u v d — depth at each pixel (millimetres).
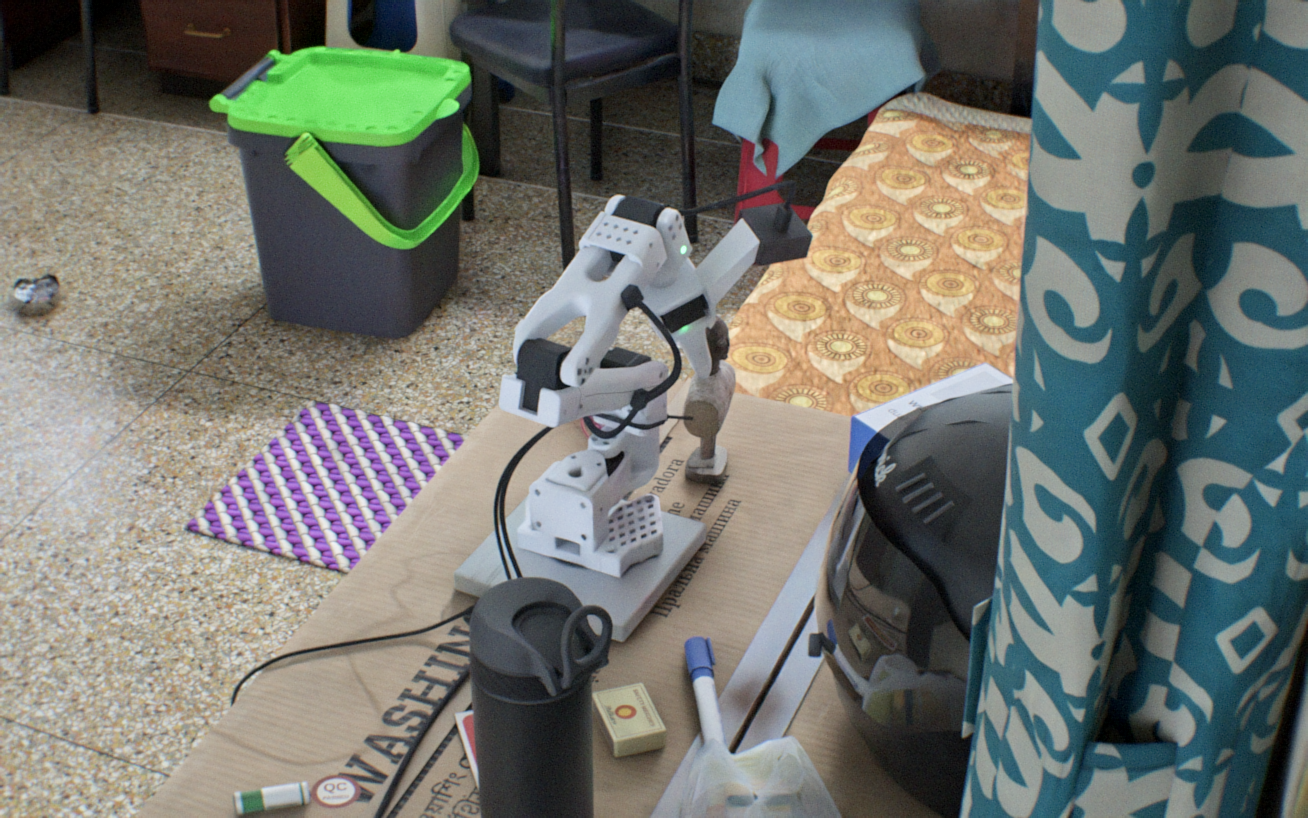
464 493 1560
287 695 1348
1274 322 632
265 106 3412
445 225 3571
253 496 3080
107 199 4012
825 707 1340
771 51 3533
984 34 4225
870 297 2899
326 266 3462
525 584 1091
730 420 1651
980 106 4302
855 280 2944
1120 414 633
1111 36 566
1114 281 606
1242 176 617
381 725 1322
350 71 3535
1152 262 607
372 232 3330
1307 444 650
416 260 3467
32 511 3051
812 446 1617
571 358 1335
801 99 3582
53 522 3026
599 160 4042
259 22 4223
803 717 1332
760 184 3679
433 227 3468
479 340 3510
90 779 2526
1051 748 725
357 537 2988
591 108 3978
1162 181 591
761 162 3654
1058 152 605
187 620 2821
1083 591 671
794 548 1498
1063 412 644
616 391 1390
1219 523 675
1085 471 646
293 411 3307
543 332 1372
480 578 1436
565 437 1629
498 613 1070
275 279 3517
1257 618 681
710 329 1513
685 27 3613
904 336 2802
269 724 1322
